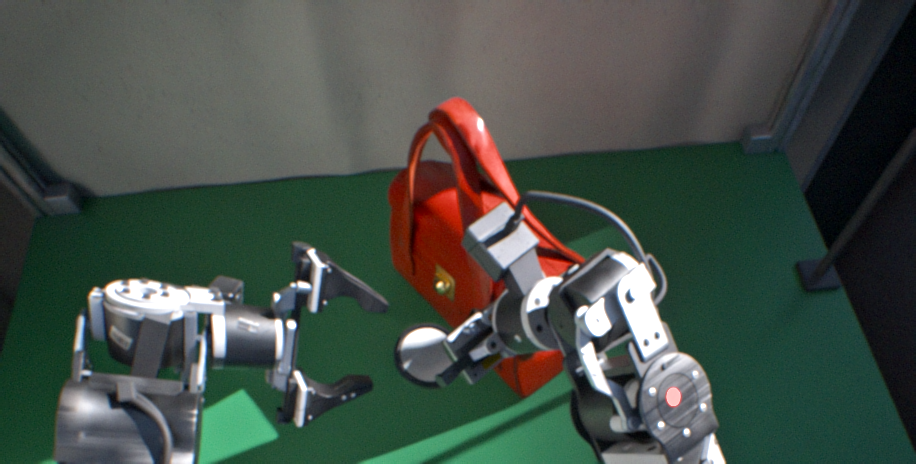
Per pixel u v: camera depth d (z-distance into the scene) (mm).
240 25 855
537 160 1114
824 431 894
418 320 970
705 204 1073
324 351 945
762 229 1050
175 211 1060
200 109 956
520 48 931
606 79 998
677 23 924
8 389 916
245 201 1070
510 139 1077
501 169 664
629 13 906
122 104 935
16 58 851
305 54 897
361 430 890
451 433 889
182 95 933
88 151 994
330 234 1041
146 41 856
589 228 1049
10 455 872
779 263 1020
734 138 1134
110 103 930
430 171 821
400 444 882
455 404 909
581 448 881
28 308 976
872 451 881
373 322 968
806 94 1020
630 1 890
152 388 454
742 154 1123
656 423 399
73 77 888
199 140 1005
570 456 875
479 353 499
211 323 491
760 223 1056
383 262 1017
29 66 863
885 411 908
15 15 805
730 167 1110
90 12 816
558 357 899
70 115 936
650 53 963
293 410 573
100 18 824
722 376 931
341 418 898
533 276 458
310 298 510
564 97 1017
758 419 901
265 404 907
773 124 1096
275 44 884
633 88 1017
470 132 625
